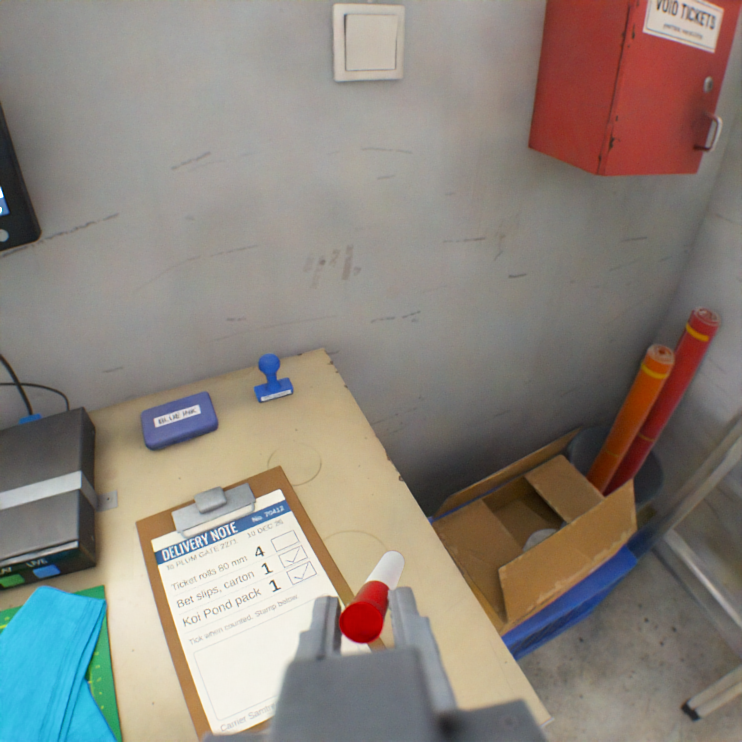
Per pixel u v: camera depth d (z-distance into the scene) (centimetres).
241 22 39.0
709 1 40.5
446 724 8.9
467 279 73.4
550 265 79.7
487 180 63.2
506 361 91.3
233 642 35.5
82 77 35.9
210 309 58.0
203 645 35.0
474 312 78.8
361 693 7.7
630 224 82.3
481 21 47.9
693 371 88.8
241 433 55.2
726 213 85.9
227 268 55.6
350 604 17.6
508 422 106.3
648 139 50.8
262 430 55.7
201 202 49.2
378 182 56.9
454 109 54.4
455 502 81.1
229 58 40.9
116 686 31.7
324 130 49.9
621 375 119.0
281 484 49.2
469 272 72.7
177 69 39.5
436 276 70.4
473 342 83.4
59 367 53.0
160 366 59.7
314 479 50.1
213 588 39.3
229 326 60.7
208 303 57.4
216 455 52.5
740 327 90.1
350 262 62.6
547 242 75.8
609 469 109.6
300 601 38.8
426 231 64.6
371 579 22.3
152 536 43.4
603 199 75.1
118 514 45.4
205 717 30.4
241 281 57.5
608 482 113.8
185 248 51.7
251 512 45.9
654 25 40.4
